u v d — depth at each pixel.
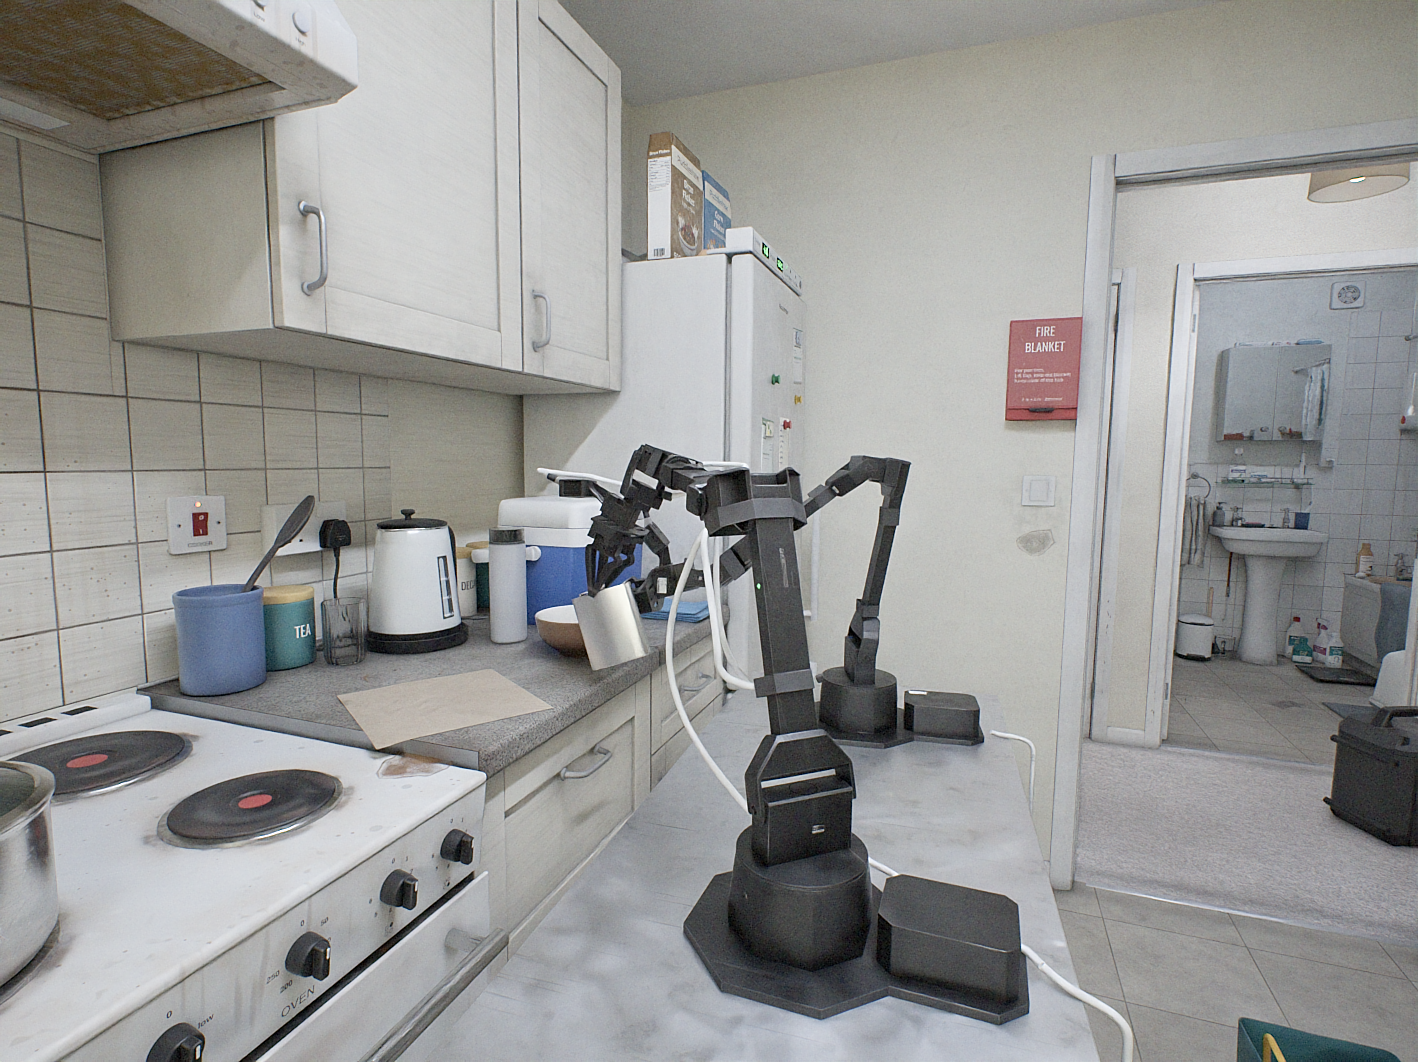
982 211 2.045
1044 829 2.135
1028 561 2.085
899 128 2.101
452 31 1.140
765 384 1.726
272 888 0.597
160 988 0.493
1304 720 3.529
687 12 1.873
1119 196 3.033
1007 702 2.139
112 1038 0.469
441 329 1.136
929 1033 0.566
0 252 0.877
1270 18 1.781
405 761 0.845
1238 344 4.588
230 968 0.544
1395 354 4.395
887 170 2.123
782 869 0.645
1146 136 1.893
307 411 1.287
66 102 0.840
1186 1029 1.601
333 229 0.949
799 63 2.110
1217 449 4.757
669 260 1.657
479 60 1.203
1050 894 0.749
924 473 2.163
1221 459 4.754
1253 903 2.064
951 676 2.189
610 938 0.674
